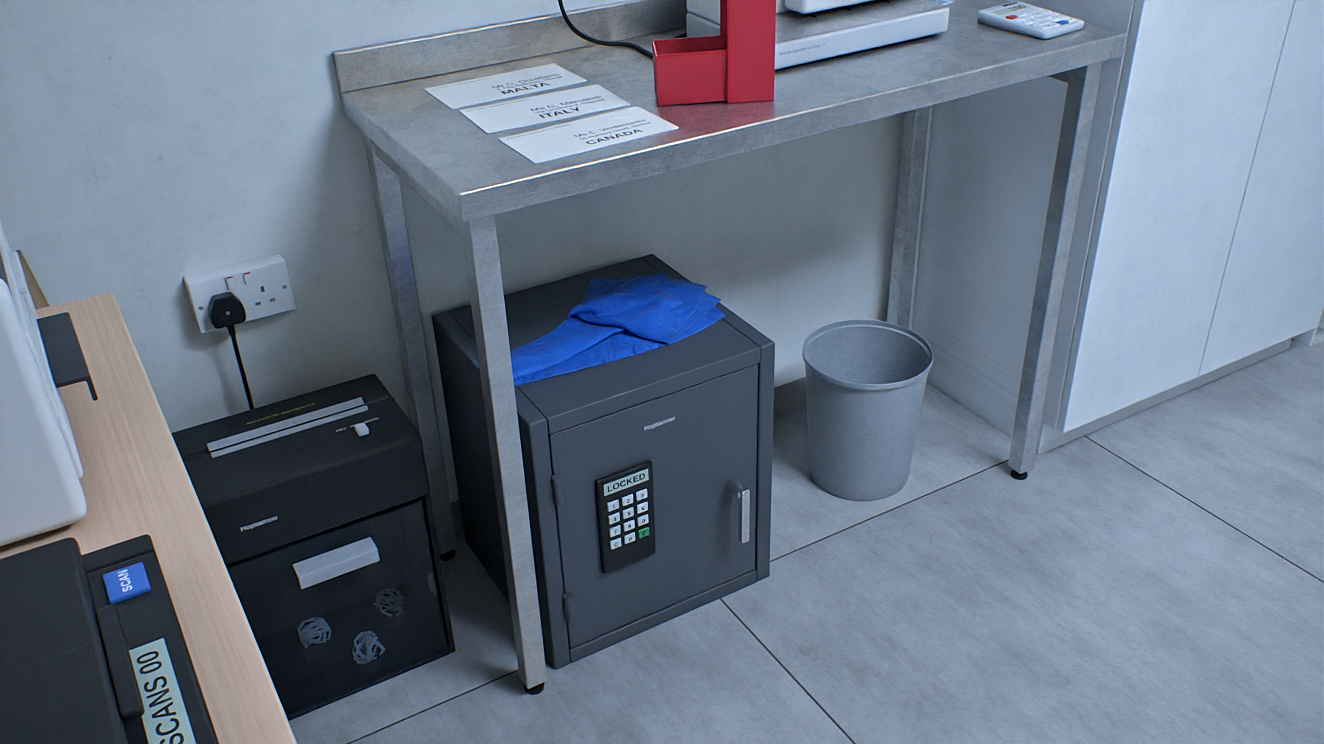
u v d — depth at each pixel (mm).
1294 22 2149
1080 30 1926
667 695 1915
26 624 710
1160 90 2044
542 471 1759
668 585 2021
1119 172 2088
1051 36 1891
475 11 1838
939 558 2182
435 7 1803
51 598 729
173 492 923
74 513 874
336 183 1847
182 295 1803
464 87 1771
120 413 1024
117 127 1652
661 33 1997
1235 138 2217
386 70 1787
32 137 1604
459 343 1917
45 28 1556
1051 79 2132
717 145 1589
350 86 1770
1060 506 2303
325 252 1889
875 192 2451
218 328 1799
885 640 2006
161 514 900
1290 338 2764
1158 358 2424
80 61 1593
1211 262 2364
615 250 2178
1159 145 2111
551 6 1899
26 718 647
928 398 2646
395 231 1861
